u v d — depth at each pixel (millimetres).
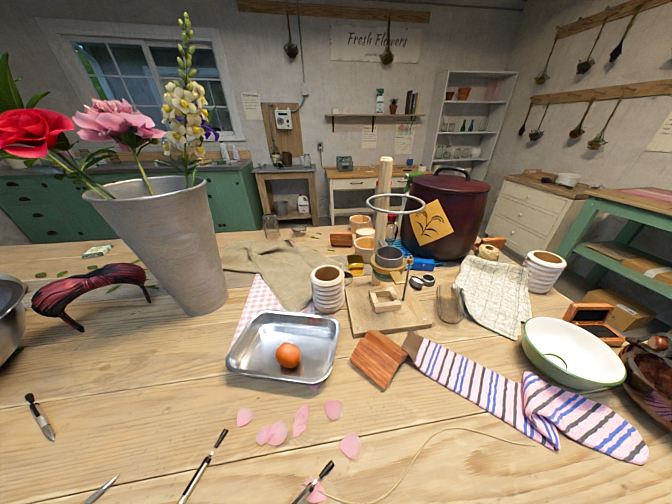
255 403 399
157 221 411
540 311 592
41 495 304
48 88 2333
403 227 815
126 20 2167
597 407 389
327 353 482
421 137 3153
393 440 353
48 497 303
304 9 2295
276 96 2652
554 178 2158
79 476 319
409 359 472
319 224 3308
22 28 2102
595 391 421
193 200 447
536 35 2447
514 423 368
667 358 352
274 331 531
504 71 2611
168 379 437
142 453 341
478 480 314
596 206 1578
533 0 2452
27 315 582
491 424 372
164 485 311
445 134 3183
